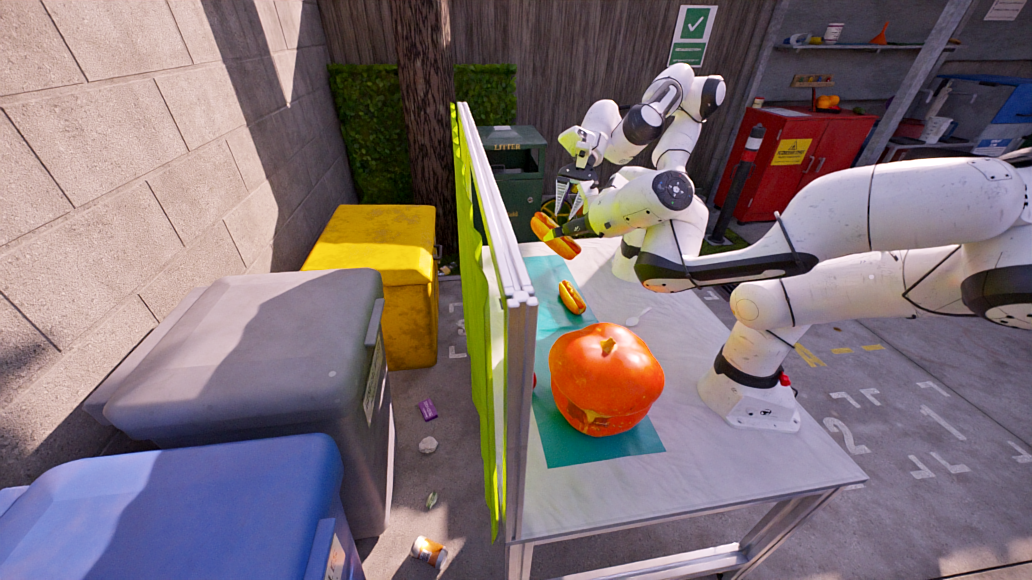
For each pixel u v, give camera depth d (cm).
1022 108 280.4
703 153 342.0
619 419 75.2
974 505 138.2
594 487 74.3
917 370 192.3
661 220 59.9
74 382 78.8
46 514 53.3
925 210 40.2
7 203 69.3
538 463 78.3
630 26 275.4
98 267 85.7
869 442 158.8
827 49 295.6
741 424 85.4
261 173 160.1
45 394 73.3
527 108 298.9
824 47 274.1
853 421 167.2
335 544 69.5
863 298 58.0
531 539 67.2
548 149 320.6
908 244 43.0
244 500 55.1
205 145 125.8
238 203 142.2
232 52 145.1
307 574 50.7
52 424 74.2
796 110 297.9
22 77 73.2
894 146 279.4
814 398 177.4
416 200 268.1
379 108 264.5
